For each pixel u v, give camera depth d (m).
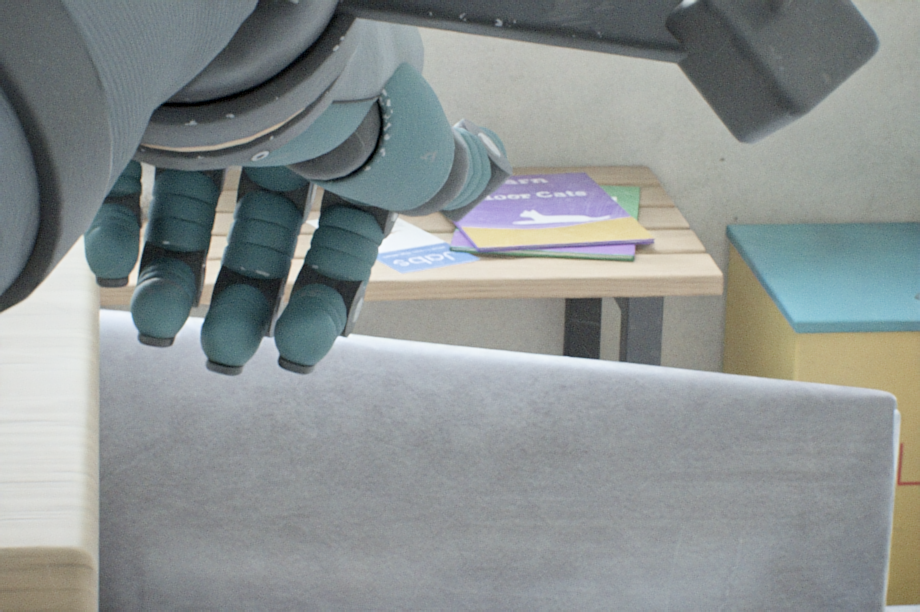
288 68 0.472
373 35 0.525
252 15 0.435
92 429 0.731
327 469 1.803
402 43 0.551
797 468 1.797
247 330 0.605
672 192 3.375
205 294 2.869
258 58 0.443
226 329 0.603
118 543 1.818
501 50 3.289
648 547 1.784
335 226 0.618
